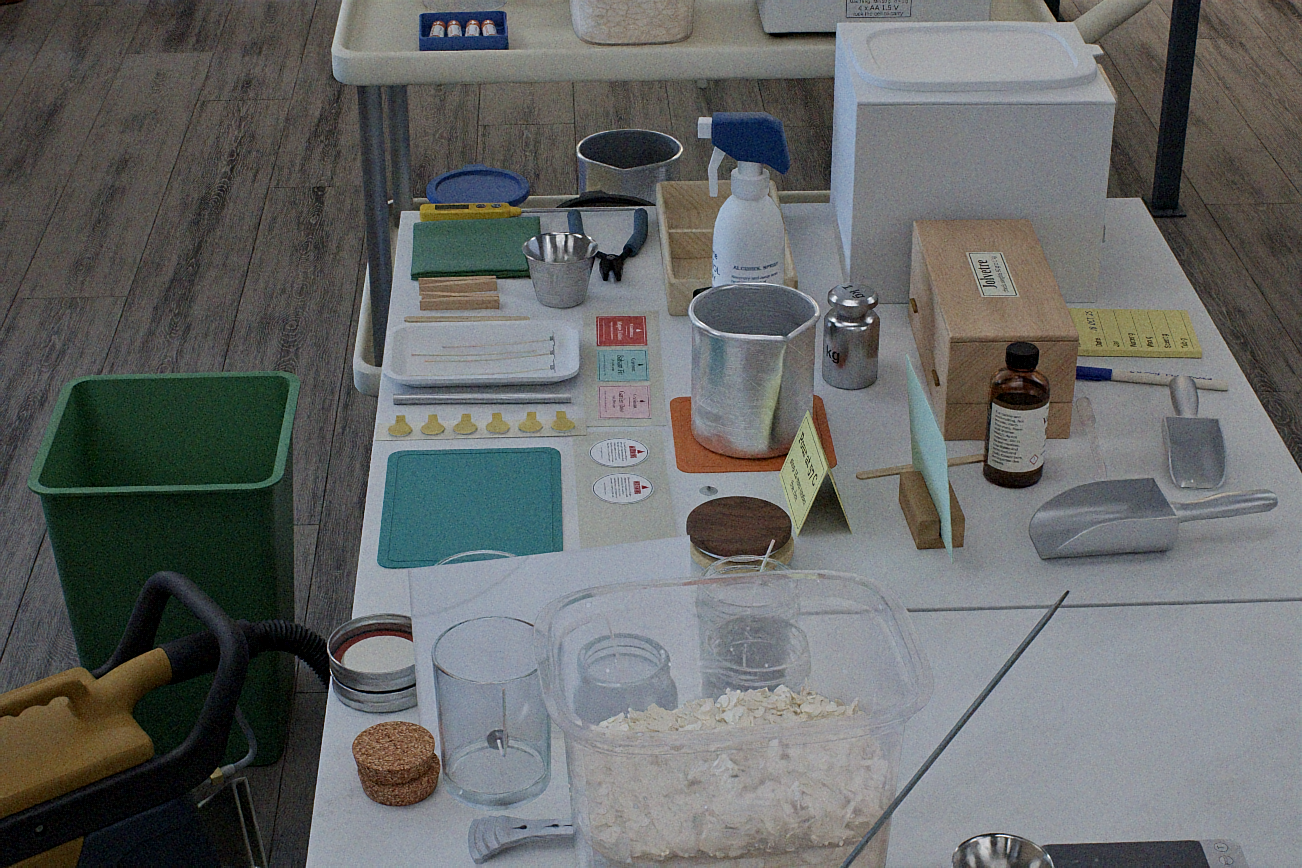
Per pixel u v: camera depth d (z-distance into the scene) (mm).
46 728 2239
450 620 1501
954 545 1766
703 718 1350
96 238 4093
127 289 3908
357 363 2475
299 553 3167
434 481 1852
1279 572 1736
